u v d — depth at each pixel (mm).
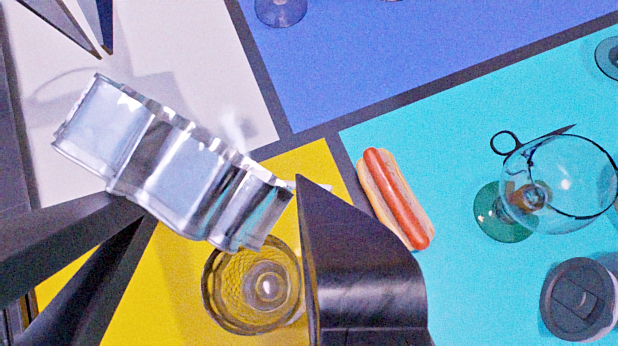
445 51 546
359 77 538
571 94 520
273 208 147
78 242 99
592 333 371
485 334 437
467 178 491
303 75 542
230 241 127
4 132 491
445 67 538
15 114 540
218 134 520
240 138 517
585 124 507
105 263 117
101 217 107
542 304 438
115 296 116
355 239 86
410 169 497
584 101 516
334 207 106
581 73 529
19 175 473
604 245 461
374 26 562
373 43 554
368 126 516
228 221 127
